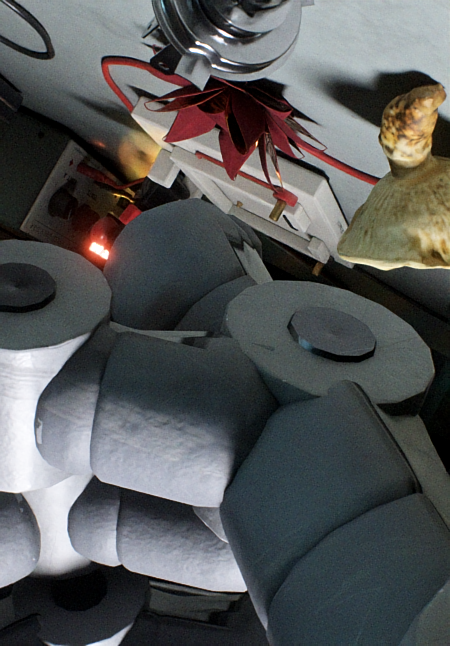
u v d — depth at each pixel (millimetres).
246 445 63
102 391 64
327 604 52
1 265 68
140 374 64
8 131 740
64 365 64
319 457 59
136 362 64
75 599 87
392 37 230
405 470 57
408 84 257
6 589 2012
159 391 63
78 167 751
